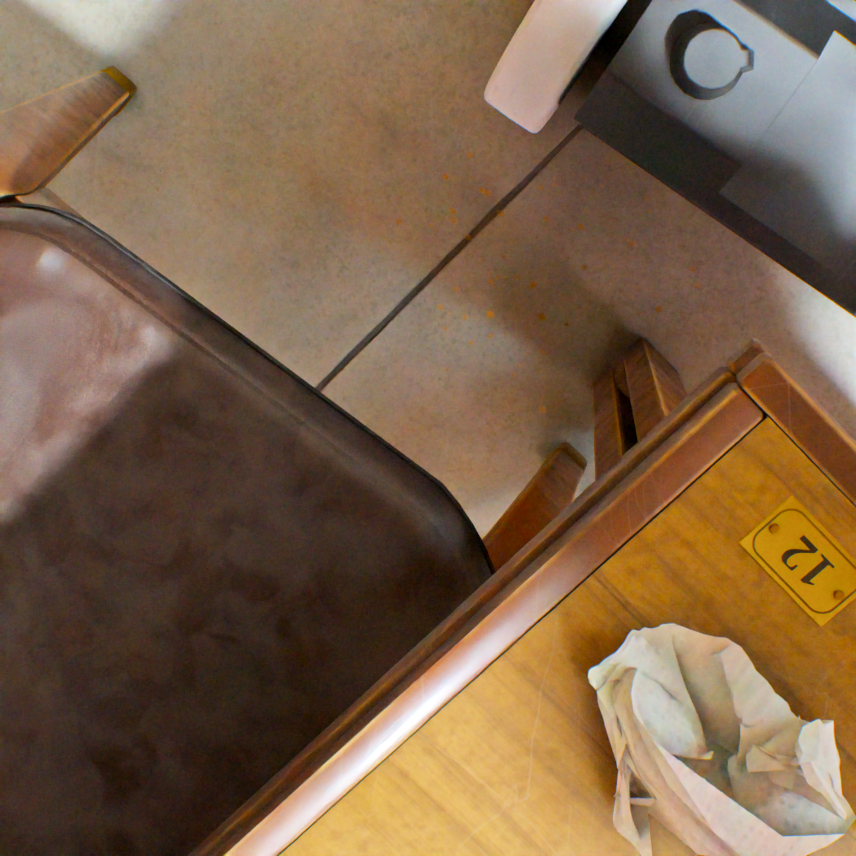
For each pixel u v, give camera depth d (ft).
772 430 1.263
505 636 1.331
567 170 3.640
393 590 2.300
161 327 2.277
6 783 2.462
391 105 3.651
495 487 3.843
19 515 2.367
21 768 2.453
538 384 3.769
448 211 3.694
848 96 2.933
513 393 3.781
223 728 2.389
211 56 3.671
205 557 2.332
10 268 2.285
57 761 2.441
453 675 1.345
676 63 2.840
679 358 3.715
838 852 1.344
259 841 1.405
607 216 3.655
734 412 1.262
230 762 2.401
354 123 3.670
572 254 3.685
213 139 3.717
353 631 2.324
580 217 3.662
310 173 3.710
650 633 1.283
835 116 2.944
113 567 2.360
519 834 1.374
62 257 2.275
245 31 3.648
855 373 3.676
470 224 3.696
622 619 1.316
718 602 1.303
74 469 2.336
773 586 1.294
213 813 2.424
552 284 3.707
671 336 3.705
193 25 3.659
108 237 2.353
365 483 2.278
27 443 2.339
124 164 3.756
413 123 3.655
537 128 3.218
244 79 3.675
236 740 2.391
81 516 2.351
